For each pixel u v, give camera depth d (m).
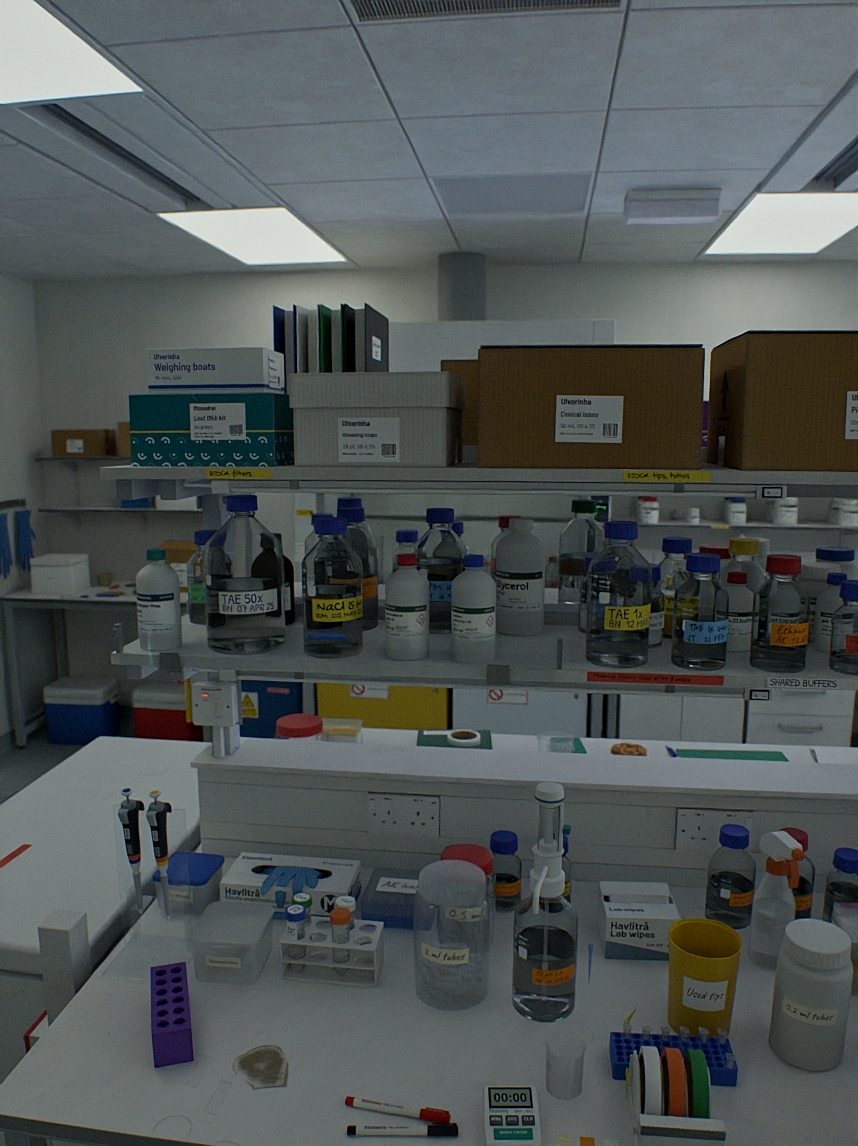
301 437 1.394
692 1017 1.258
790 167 2.868
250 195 3.263
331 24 1.862
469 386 1.733
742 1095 1.155
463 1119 1.122
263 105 2.342
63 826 2.063
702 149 2.704
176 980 1.375
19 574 5.005
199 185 3.118
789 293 4.512
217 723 1.776
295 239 4.047
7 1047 1.611
